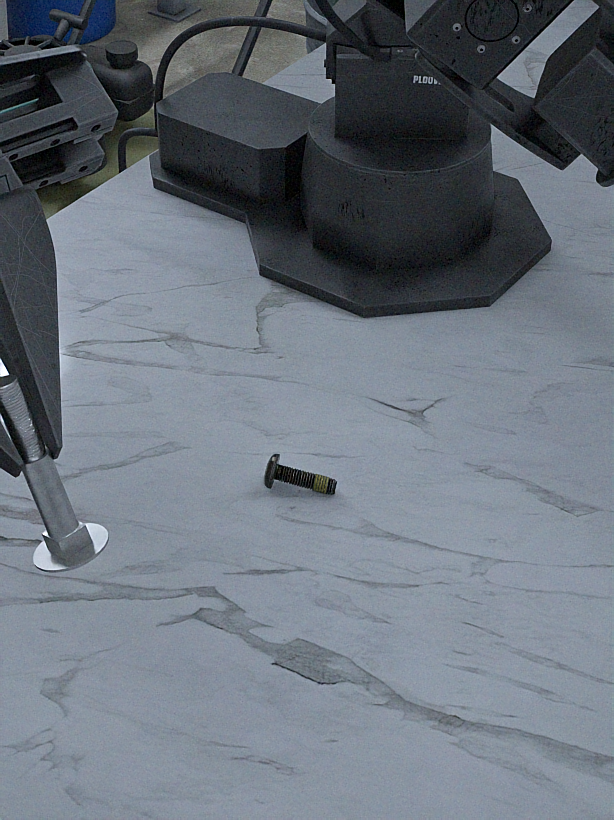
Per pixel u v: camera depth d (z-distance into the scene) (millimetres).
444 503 826
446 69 478
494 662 735
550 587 776
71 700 713
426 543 801
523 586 776
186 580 777
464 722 705
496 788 675
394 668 731
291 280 987
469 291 975
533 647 743
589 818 663
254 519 814
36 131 469
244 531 807
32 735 696
